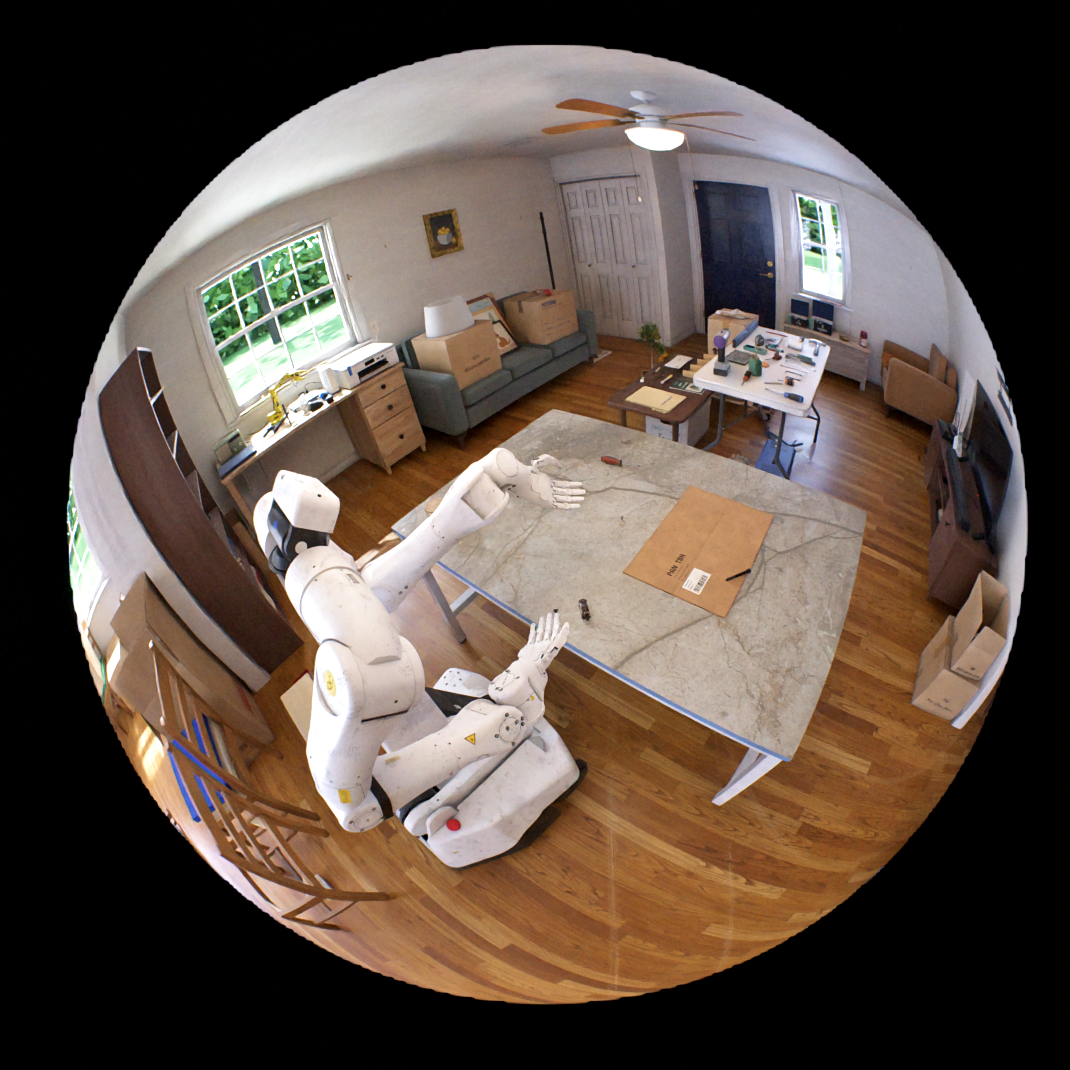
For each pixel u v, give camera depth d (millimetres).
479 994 451
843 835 819
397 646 426
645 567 1090
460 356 2790
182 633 1249
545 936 818
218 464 2199
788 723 700
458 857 959
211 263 1561
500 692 696
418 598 2093
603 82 891
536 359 3260
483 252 3399
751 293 3721
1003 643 521
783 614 903
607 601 1035
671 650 901
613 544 1175
